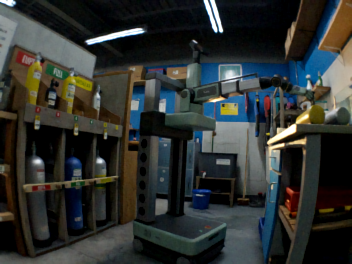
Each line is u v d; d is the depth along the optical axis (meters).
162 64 4.277
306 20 1.627
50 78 1.664
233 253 1.507
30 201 1.111
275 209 1.171
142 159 1.531
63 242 1.301
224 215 2.664
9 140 0.983
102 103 2.287
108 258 1.293
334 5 1.093
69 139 2.039
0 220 0.810
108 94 2.275
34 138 1.538
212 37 4.067
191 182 3.450
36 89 1.180
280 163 1.193
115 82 2.265
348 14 0.780
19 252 0.930
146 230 1.415
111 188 2.086
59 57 1.796
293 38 2.045
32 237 1.084
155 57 4.339
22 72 1.331
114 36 3.338
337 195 0.872
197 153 3.679
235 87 1.323
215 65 3.969
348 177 1.025
